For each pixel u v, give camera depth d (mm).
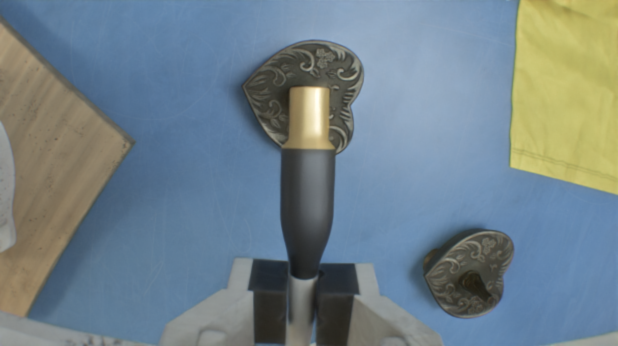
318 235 107
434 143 396
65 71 347
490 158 405
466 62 385
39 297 385
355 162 392
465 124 396
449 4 372
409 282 421
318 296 112
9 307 365
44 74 328
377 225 406
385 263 414
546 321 457
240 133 376
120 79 355
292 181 105
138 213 380
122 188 374
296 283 113
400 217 407
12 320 70
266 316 109
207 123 371
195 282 398
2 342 63
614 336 75
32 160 341
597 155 418
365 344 105
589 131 411
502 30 382
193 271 396
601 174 424
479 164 405
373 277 114
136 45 351
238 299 101
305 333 120
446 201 409
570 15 382
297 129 105
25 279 361
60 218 354
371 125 387
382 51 375
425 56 380
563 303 455
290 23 362
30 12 330
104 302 393
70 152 344
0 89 324
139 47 352
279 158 384
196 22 353
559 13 380
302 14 362
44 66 327
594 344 73
